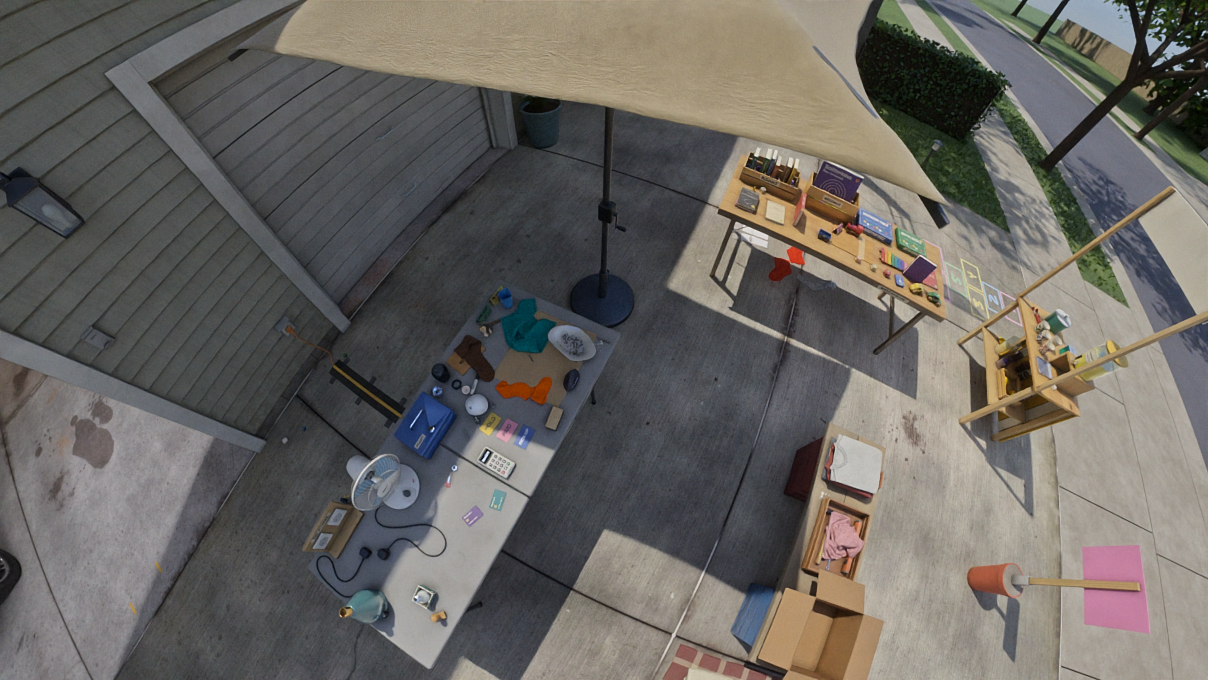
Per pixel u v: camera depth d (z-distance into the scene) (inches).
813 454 81.63
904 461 90.11
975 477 86.02
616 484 89.78
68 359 38.63
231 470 84.98
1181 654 50.55
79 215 34.15
